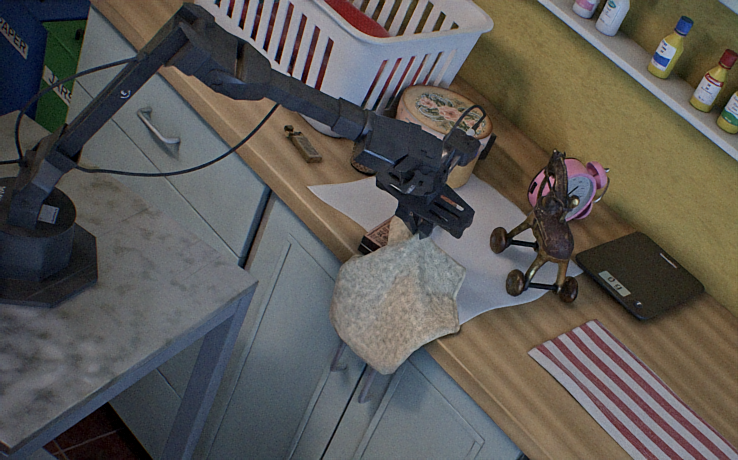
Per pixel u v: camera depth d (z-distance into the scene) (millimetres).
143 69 1373
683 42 1983
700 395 1808
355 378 1834
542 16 2167
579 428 1631
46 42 2692
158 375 2223
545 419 1617
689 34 1972
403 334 1663
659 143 2058
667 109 2032
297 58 1930
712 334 1958
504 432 1611
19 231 1464
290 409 1967
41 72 2782
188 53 1334
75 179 1711
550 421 1618
